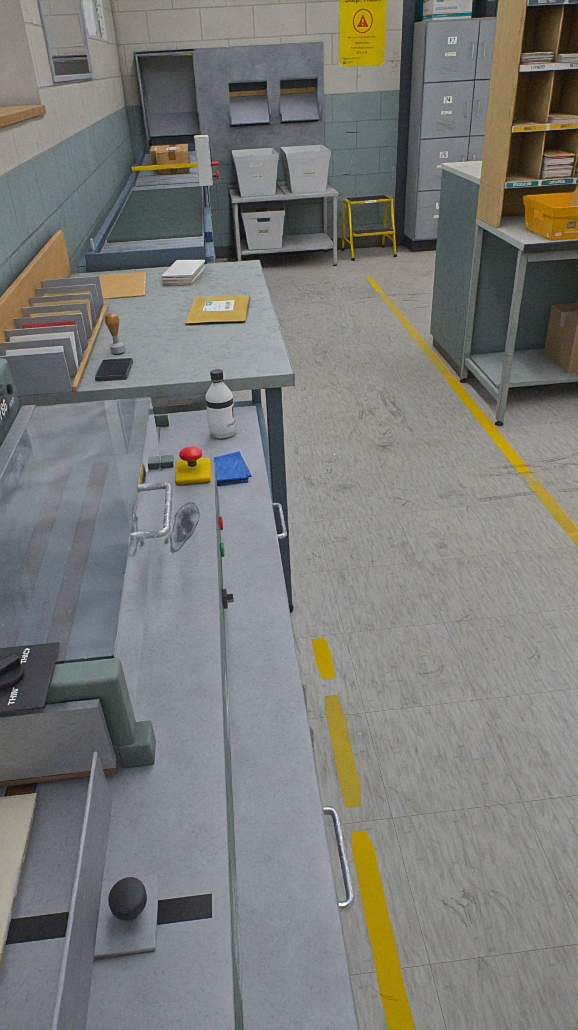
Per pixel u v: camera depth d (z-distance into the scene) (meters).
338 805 1.590
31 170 2.347
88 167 3.465
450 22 5.048
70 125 3.104
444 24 5.051
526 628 2.045
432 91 5.279
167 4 5.085
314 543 2.453
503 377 3.024
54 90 2.837
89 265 2.645
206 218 3.328
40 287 2.158
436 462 2.896
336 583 2.261
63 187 2.832
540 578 2.234
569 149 2.887
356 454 2.986
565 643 1.986
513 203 3.136
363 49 5.363
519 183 2.858
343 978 0.631
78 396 1.670
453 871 1.450
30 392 1.656
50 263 2.316
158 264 2.669
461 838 1.510
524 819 1.540
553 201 2.897
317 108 5.565
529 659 1.941
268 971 0.639
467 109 5.341
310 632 2.074
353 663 1.960
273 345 1.868
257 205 5.835
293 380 1.705
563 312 3.274
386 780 1.639
